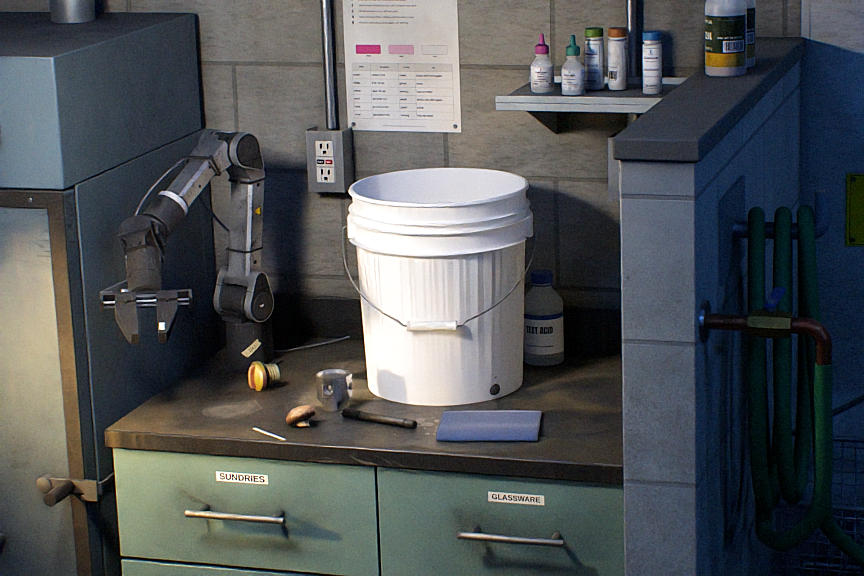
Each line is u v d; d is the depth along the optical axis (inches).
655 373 112.34
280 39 154.68
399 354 141.43
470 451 132.20
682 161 108.89
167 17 152.72
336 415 140.23
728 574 124.32
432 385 141.21
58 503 142.64
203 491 138.23
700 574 115.45
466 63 150.92
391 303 140.67
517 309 142.92
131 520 140.39
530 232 142.64
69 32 146.26
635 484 114.22
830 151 144.60
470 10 149.87
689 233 109.90
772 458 124.58
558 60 148.87
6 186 137.87
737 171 121.21
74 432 140.77
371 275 141.47
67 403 140.38
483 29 149.93
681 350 111.59
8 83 135.97
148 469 139.05
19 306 139.78
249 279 148.89
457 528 133.43
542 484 130.96
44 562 144.14
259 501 137.17
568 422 137.17
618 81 142.94
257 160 147.16
